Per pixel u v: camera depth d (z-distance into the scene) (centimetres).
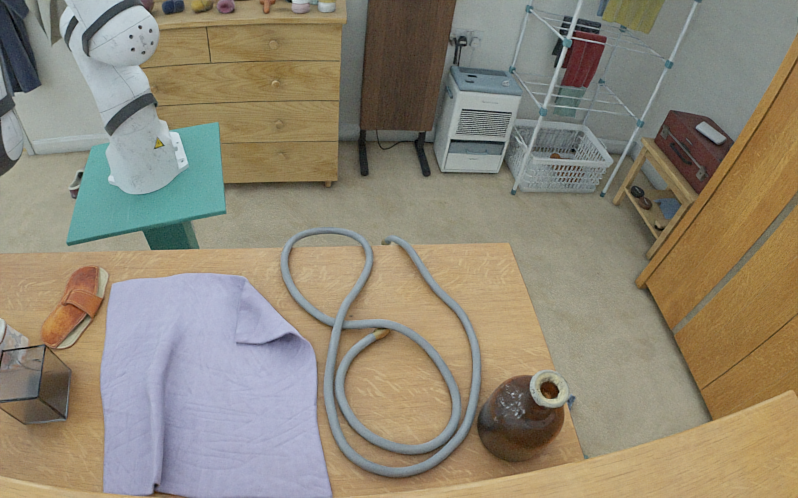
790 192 102.2
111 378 50.1
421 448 49.3
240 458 46.5
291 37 140.8
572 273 183.0
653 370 151.8
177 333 55.7
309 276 66.8
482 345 61.8
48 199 176.7
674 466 27.5
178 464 44.5
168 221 75.3
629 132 250.4
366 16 170.3
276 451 47.8
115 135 69.7
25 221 165.2
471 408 53.6
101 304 57.7
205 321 58.6
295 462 47.1
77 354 51.5
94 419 46.0
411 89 191.8
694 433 29.5
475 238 190.7
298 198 195.5
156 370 49.7
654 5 145.8
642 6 145.6
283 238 177.9
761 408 31.2
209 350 55.7
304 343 57.3
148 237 90.1
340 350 58.7
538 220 204.4
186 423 48.2
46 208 172.6
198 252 67.2
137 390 49.8
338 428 49.9
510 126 201.2
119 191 79.1
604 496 25.9
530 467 49.7
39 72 165.7
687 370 152.8
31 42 153.1
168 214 76.3
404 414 53.4
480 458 50.1
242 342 56.8
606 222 210.4
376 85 187.9
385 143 233.1
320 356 57.7
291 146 176.9
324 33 141.7
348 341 59.8
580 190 222.7
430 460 48.4
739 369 122.0
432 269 70.7
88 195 77.3
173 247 95.3
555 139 235.5
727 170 127.7
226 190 194.1
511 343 62.5
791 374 99.8
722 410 127.7
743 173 121.2
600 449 128.7
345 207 194.8
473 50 197.8
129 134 70.3
